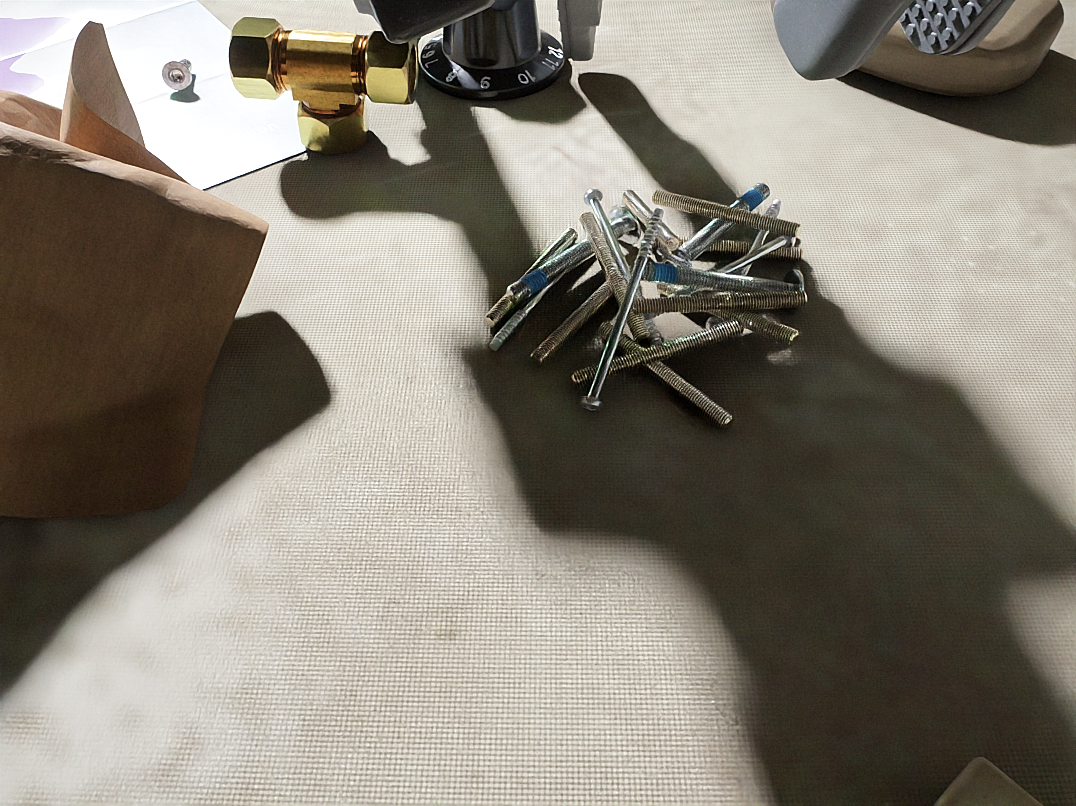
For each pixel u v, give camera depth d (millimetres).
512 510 231
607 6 420
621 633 208
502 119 354
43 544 224
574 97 365
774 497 233
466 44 359
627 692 198
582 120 354
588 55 365
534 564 220
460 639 207
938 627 208
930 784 184
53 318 234
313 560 221
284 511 231
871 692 197
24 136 229
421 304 283
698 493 234
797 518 229
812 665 202
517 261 296
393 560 221
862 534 225
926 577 217
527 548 223
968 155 337
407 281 290
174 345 255
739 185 324
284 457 243
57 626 209
